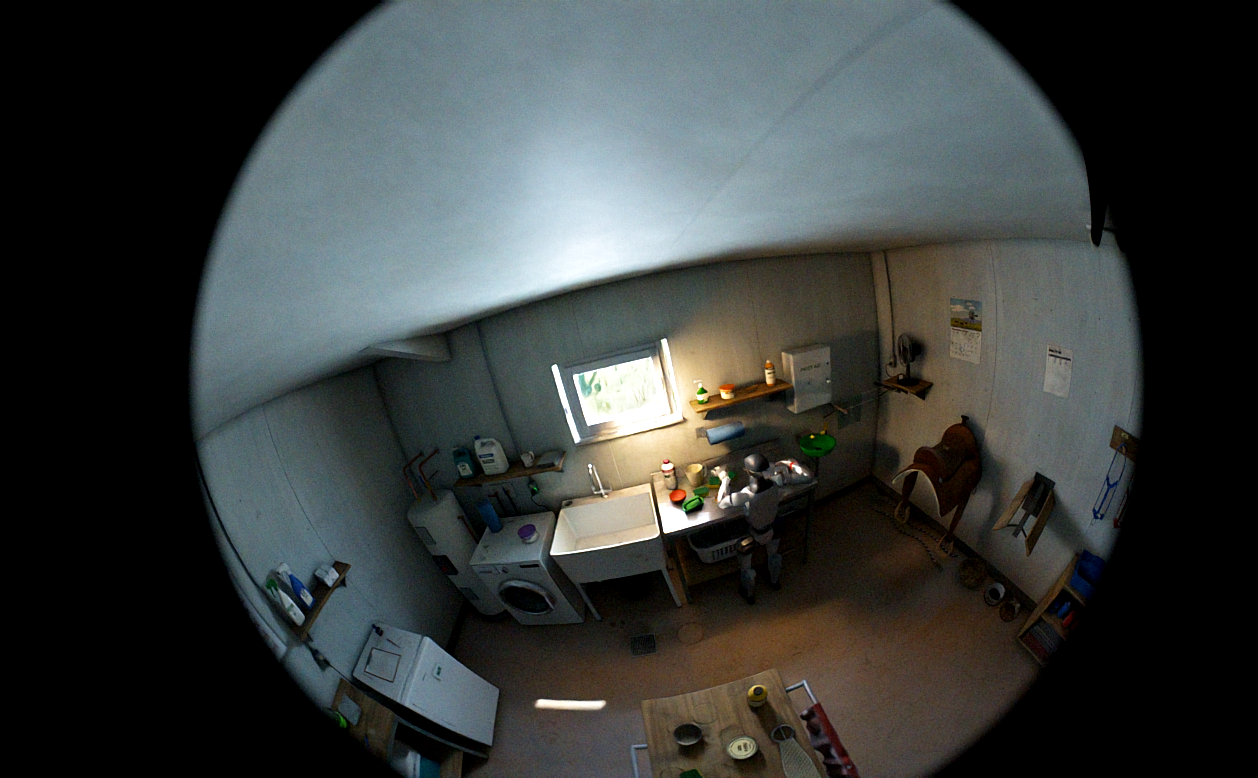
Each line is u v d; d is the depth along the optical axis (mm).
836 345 2189
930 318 1598
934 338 1603
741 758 353
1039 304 628
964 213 539
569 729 845
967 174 269
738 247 1340
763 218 797
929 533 1665
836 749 285
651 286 1878
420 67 58
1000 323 976
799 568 1958
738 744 419
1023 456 841
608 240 776
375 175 139
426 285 580
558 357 1895
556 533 1778
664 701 679
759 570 2066
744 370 2112
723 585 2007
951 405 1526
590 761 606
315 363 623
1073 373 426
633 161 342
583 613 1858
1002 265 838
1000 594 692
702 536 2209
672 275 1881
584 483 2138
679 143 309
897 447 2206
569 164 306
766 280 1979
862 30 65
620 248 918
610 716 980
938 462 1231
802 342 2133
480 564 1528
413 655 671
